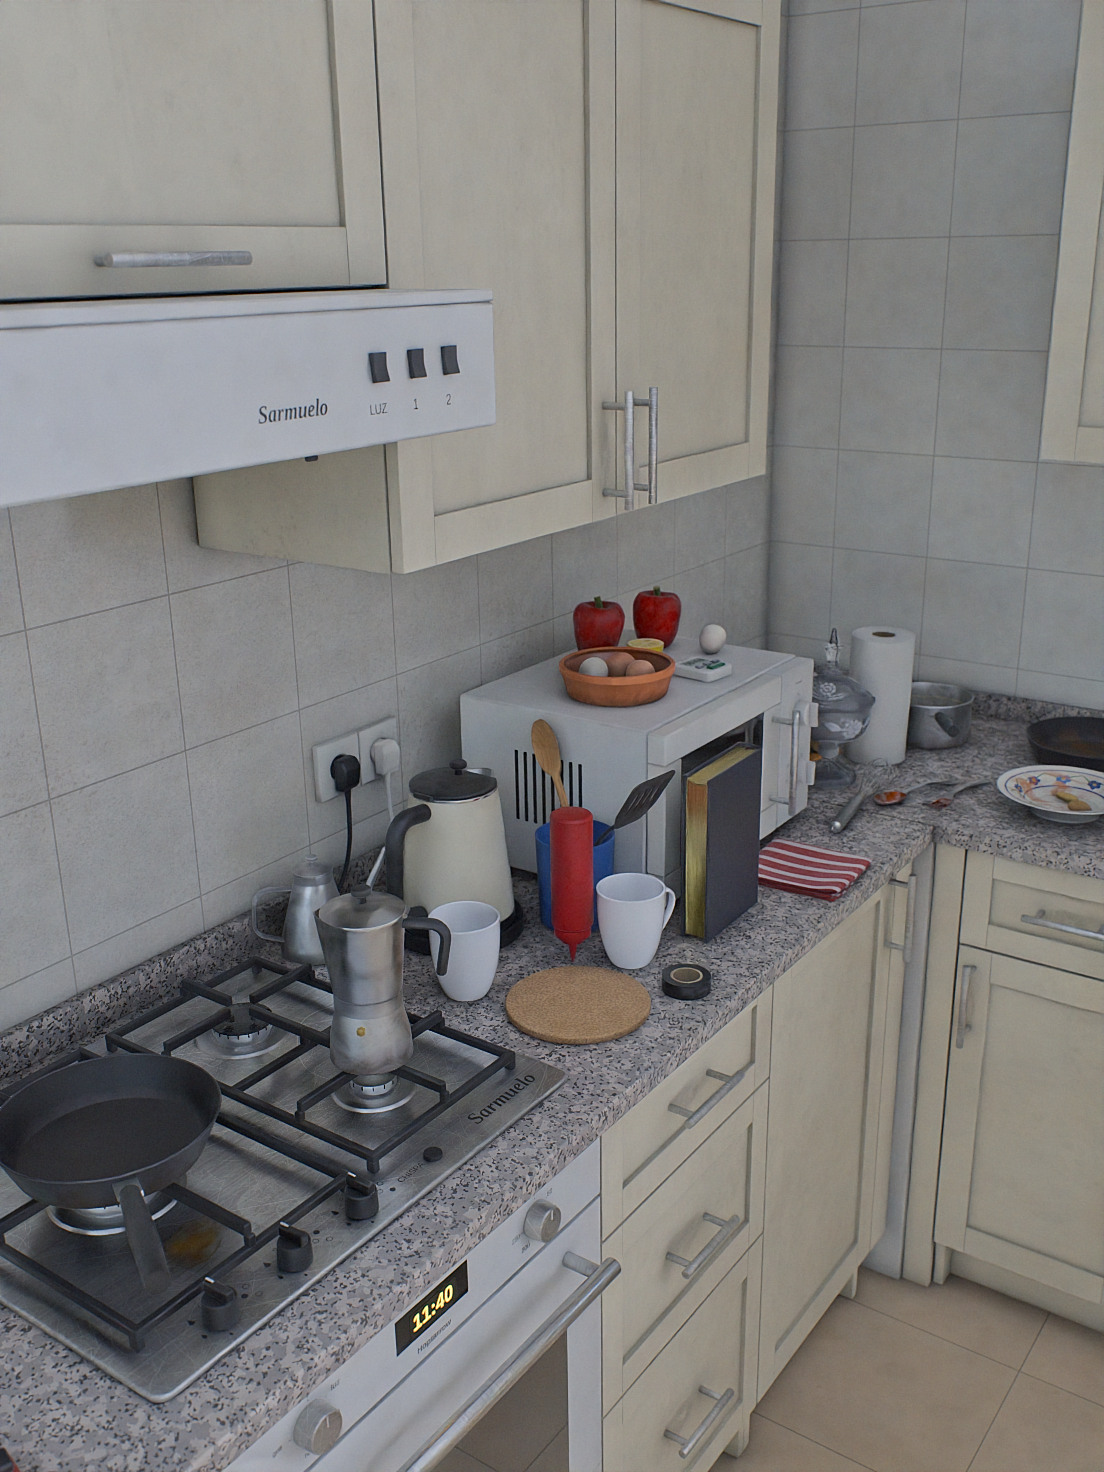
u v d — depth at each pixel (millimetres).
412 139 1433
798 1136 2135
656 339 1889
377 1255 1316
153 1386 1158
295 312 1166
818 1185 2246
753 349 2096
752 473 2163
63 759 1622
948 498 2746
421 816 1825
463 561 2158
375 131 1389
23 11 1078
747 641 2992
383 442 1277
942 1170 2469
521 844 2092
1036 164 2488
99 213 1162
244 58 1254
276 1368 1184
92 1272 1290
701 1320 1935
